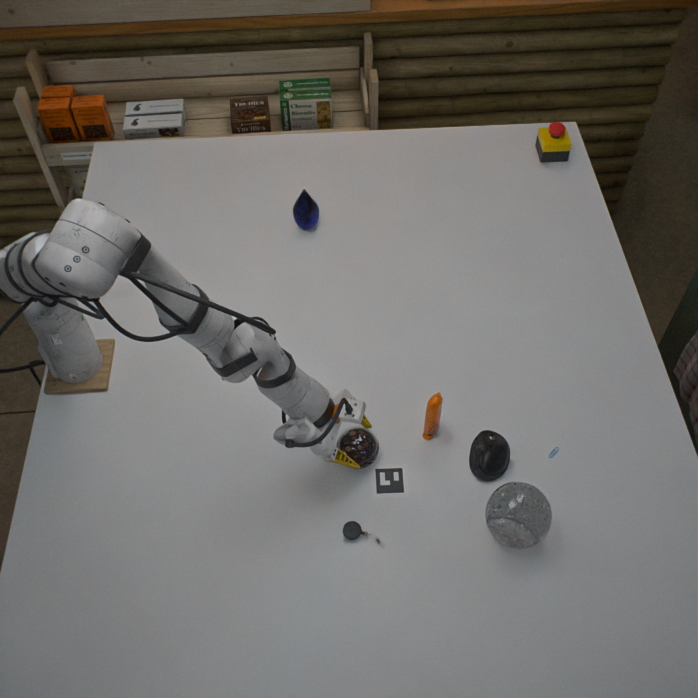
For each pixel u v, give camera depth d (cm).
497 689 118.8
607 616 125.4
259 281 168.6
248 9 223.7
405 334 159.8
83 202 92.6
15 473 239.9
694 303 200.8
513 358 156.1
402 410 148.8
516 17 234.7
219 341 111.2
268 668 120.8
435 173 189.3
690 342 189.9
